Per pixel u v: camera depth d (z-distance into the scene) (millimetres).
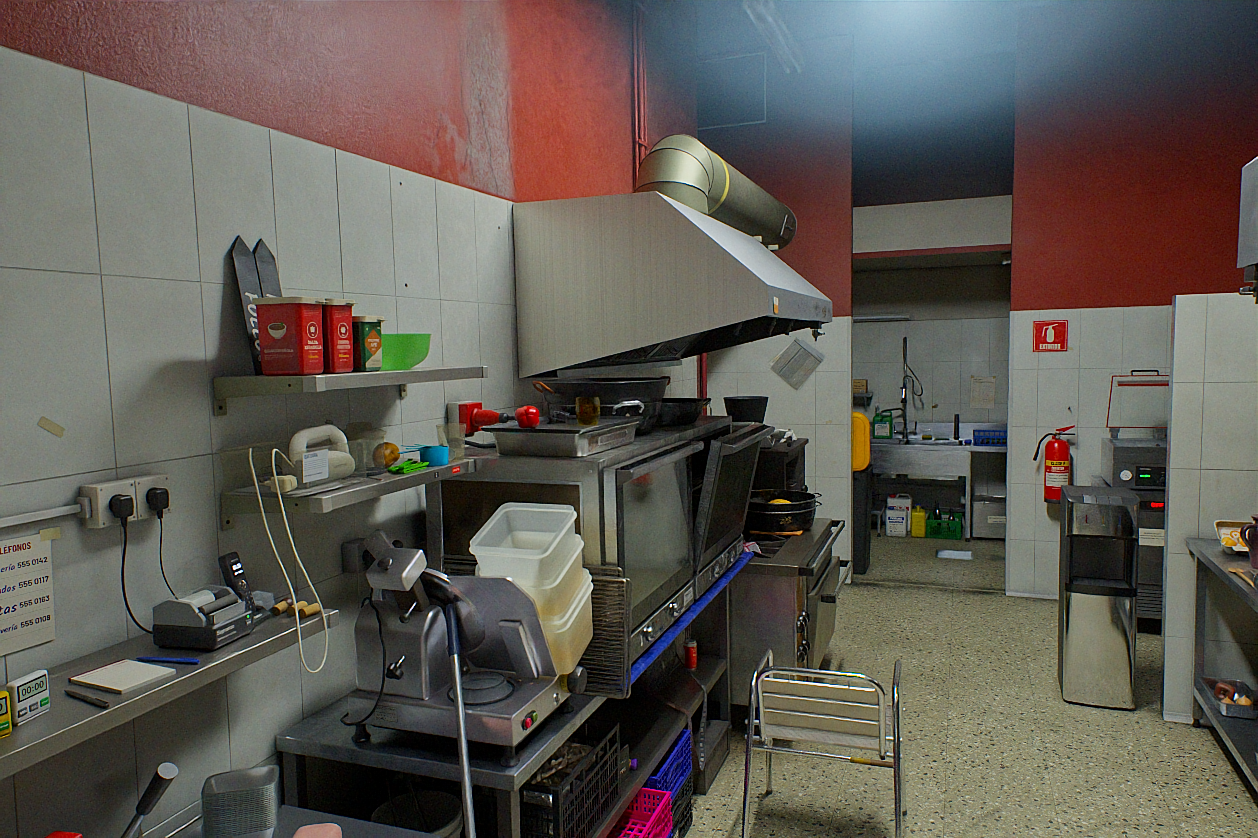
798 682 3012
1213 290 5699
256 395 2045
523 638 2214
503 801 2059
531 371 3489
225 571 1940
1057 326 6016
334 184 2482
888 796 3564
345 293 2530
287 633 1907
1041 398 6098
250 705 2214
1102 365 5950
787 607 3896
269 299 2023
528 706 2142
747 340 4839
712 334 4906
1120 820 3372
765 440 5057
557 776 2655
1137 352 5871
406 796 2388
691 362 5757
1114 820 3373
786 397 6720
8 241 1650
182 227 2006
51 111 1725
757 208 4809
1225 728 3686
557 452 2591
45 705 1513
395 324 2752
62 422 1748
